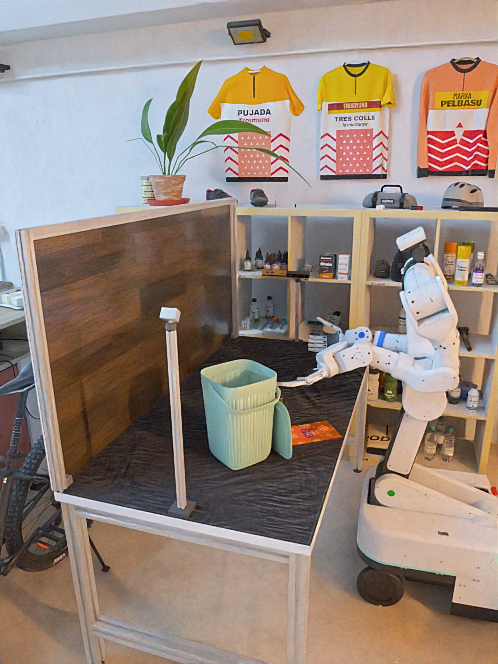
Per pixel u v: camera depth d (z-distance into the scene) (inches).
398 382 120.96
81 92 136.09
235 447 63.28
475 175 112.40
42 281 55.98
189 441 72.01
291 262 112.64
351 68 113.11
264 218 130.47
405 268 72.61
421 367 68.00
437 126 110.45
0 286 157.71
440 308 63.49
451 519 77.30
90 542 86.04
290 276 108.10
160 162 121.54
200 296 97.84
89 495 59.95
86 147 140.36
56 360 59.37
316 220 126.49
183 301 90.85
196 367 98.91
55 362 59.23
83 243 62.31
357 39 111.87
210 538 56.30
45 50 135.80
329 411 80.56
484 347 109.17
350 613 78.85
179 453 54.60
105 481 62.71
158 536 96.49
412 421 77.06
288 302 114.75
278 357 104.10
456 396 113.53
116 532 97.59
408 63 110.13
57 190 147.26
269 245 132.13
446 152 111.86
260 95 119.92
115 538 95.96
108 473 64.39
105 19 118.84
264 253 133.18
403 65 110.55
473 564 72.48
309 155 122.47
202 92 126.04
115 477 63.54
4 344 105.01
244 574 87.07
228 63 122.05
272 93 118.89
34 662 70.70
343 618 77.96
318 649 72.77
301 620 55.23
